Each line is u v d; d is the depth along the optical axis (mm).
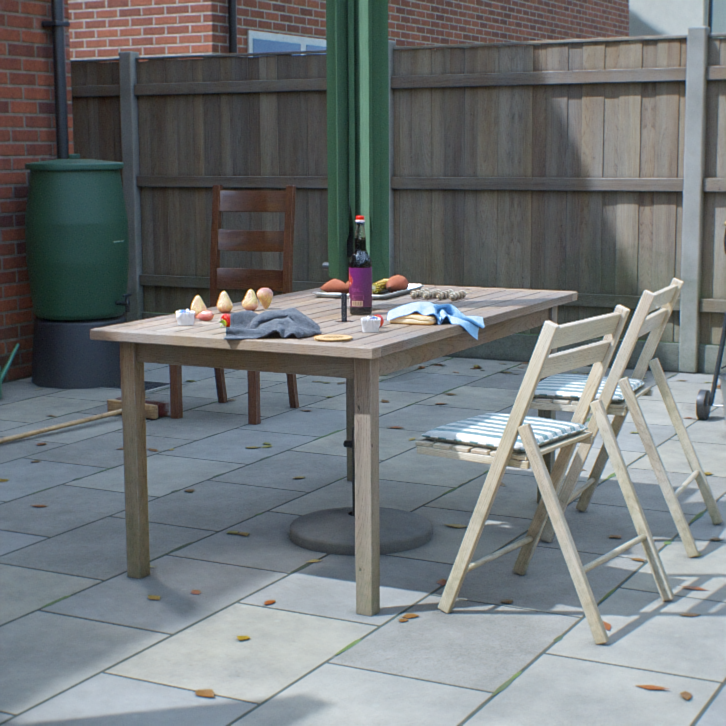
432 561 4379
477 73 8318
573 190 8146
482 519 3783
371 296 4378
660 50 7806
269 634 3733
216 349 3999
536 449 3668
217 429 6436
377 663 3517
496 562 4361
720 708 3225
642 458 5788
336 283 4890
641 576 4211
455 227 8507
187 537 4663
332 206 4529
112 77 9510
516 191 8299
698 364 7922
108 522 4855
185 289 9462
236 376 7911
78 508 5047
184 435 6308
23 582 4192
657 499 5119
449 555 4437
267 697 3307
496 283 8435
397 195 8655
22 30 7712
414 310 4129
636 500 3988
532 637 3695
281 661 3537
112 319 7633
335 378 7821
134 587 4137
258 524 4815
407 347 3850
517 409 3681
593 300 8135
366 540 3841
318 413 6803
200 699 3296
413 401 7106
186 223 9388
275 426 6495
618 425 4854
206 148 9239
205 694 3318
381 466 5673
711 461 5725
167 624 3815
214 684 3389
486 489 3764
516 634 3719
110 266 7529
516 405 3681
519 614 3877
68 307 7488
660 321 4707
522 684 3376
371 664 3511
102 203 7467
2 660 3556
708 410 6600
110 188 7513
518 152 8262
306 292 5067
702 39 7635
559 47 8065
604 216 8082
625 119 7947
